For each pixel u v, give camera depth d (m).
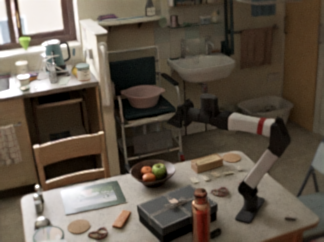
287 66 4.425
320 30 3.853
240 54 4.227
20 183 3.333
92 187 2.109
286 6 4.238
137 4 3.773
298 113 4.383
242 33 4.110
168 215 1.727
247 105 4.429
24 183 3.344
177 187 2.078
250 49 4.198
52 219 1.879
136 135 3.747
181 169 2.237
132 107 3.629
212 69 3.727
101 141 2.421
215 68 3.733
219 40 4.153
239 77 4.377
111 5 3.699
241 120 1.710
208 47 4.066
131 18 3.648
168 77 3.713
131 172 2.113
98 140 2.427
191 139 4.265
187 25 3.871
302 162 3.700
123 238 1.736
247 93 4.475
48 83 3.275
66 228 1.814
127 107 3.636
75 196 2.040
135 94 3.775
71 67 3.428
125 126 3.489
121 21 3.574
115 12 3.732
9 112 3.124
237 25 4.170
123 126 3.484
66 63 3.732
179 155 3.739
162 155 3.989
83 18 3.656
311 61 4.025
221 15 4.070
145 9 3.732
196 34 4.052
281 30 4.358
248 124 1.700
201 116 1.799
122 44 3.852
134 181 2.152
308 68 4.090
